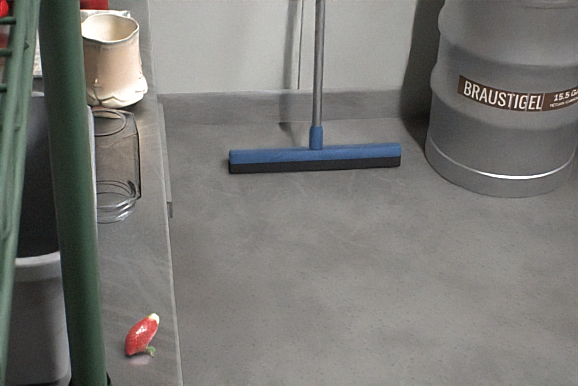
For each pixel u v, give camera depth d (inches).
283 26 112.39
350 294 95.46
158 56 112.26
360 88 117.91
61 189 27.39
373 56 115.96
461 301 95.34
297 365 87.92
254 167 109.69
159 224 43.52
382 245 101.44
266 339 90.27
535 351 90.50
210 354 88.52
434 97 110.32
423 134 117.92
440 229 103.89
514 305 95.21
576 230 104.72
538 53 99.49
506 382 87.37
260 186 108.47
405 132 118.10
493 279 98.04
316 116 108.44
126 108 50.57
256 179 109.45
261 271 97.53
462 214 106.06
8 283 12.13
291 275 97.25
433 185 109.96
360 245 101.29
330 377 86.96
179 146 113.83
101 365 31.08
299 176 110.23
